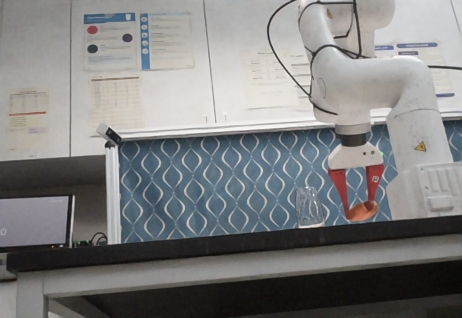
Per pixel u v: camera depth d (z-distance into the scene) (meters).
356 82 0.817
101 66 2.207
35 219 1.910
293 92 2.234
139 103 2.161
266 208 1.655
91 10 2.306
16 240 1.831
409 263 0.689
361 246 0.674
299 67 2.282
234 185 1.675
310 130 1.762
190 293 0.960
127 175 1.663
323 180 1.701
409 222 0.680
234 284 0.911
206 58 2.265
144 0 2.346
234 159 1.706
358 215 1.175
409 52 2.356
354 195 1.690
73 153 2.065
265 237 0.660
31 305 0.622
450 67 0.829
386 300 1.510
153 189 1.652
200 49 2.278
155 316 1.268
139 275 0.643
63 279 0.635
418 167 0.721
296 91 2.237
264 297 1.133
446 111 1.789
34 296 0.626
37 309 0.621
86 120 2.119
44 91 2.149
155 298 0.974
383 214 1.674
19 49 2.210
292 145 1.738
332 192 1.689
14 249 1.802
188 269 0.649
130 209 1.624
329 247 0.671
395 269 0.945
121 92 2.173
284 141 1.741
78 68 2.200
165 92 2.191
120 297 0.918
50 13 2.285
